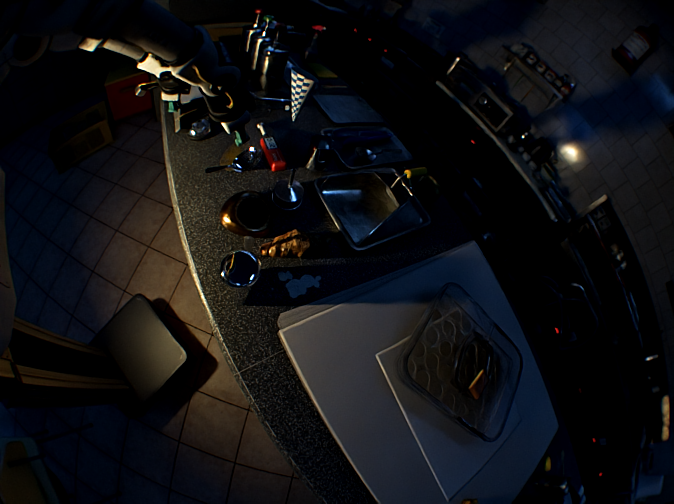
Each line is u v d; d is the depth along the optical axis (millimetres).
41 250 738
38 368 218
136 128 1368
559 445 611
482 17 1407
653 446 968
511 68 1527
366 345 503
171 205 1298
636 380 1182
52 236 811
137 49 202
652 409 999
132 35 92
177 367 812
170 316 1074
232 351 414
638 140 923
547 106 1438
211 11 913
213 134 592
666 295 1017
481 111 1473
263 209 521
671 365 953
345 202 656
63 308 753
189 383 986
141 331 794
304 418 412
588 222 1444
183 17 827
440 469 434
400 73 1842
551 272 1426
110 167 1169
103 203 1077
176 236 1246
